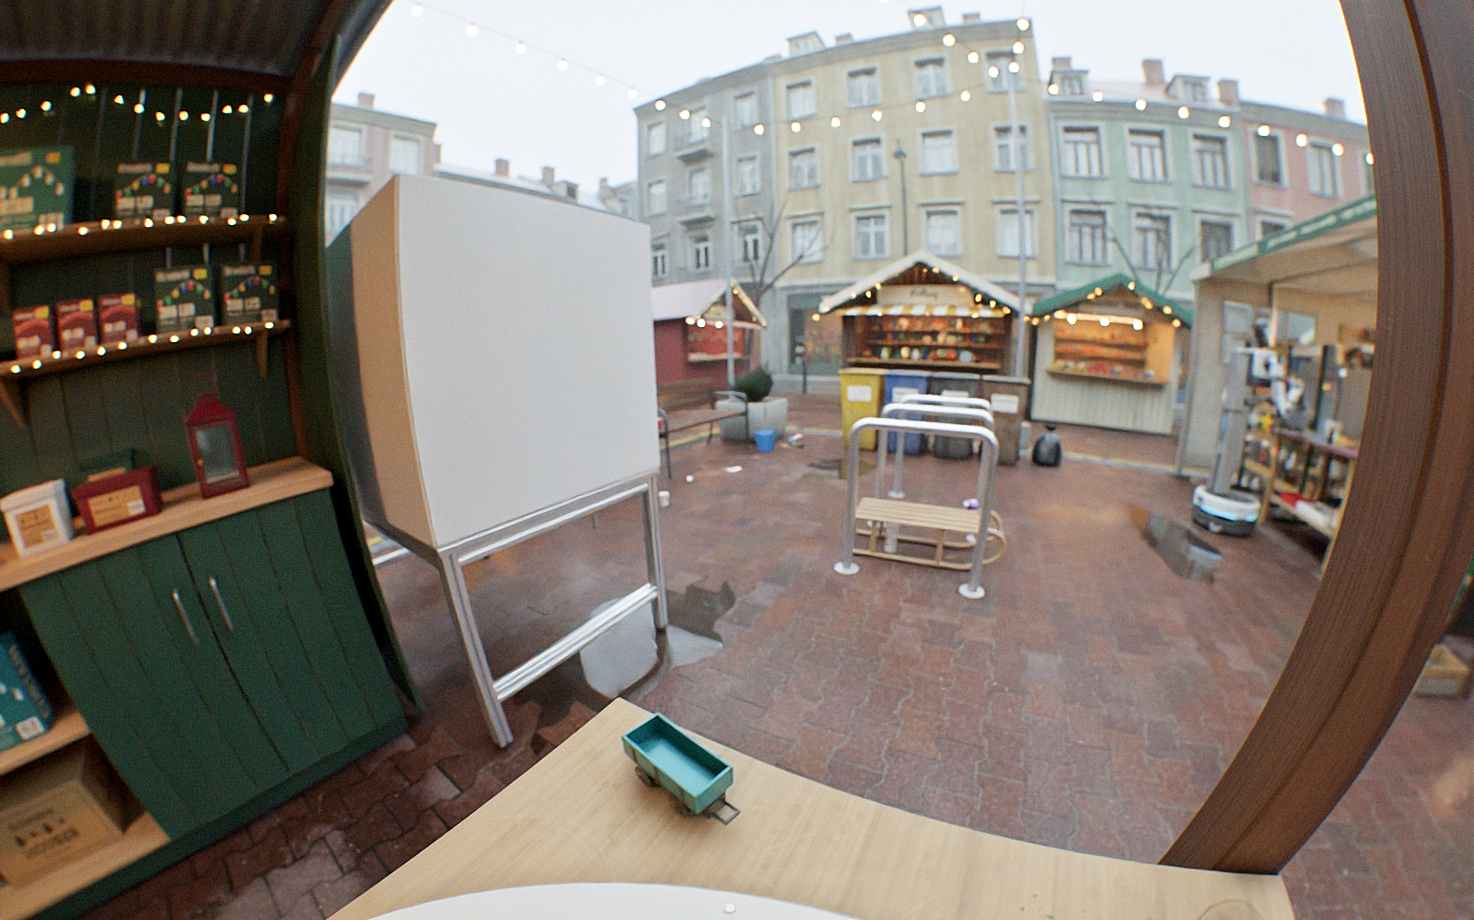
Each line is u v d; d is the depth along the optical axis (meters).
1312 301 2.508
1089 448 5.210
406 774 1.047
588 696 1.471
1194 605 1.630
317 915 0.574
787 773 0.364
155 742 0.532
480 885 0.243
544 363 1.194
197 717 0.637
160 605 0.588
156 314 0.667
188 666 0.635
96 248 0.513
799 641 1.774
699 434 6.135
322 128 0.749
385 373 0.926
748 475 4.234
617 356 1.435
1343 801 0.496
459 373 0.979
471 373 1.007
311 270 0.902
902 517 2.412
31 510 0.349
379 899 0.211
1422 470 0.091
